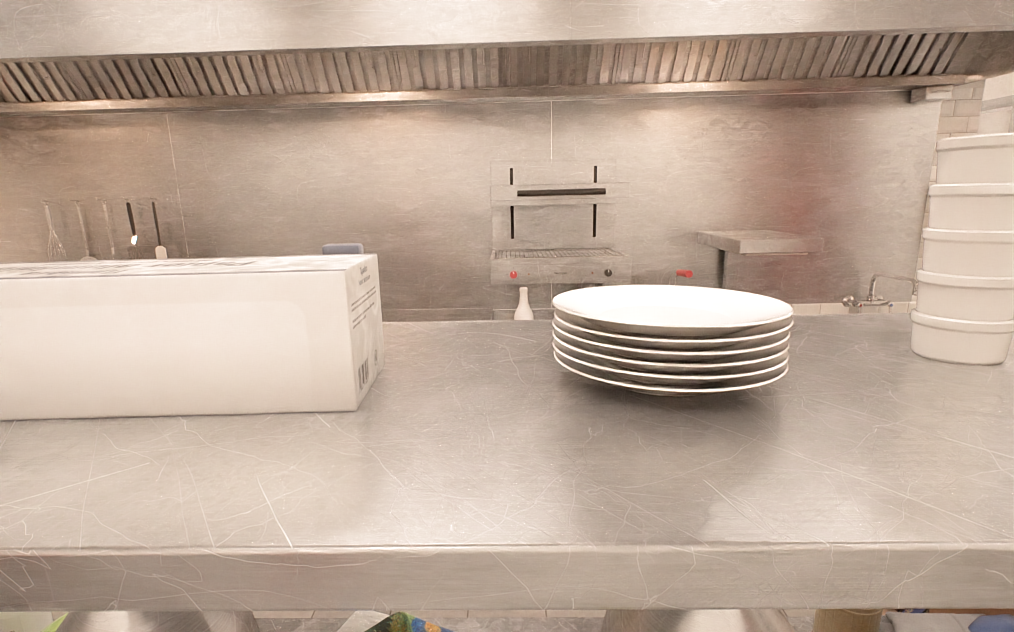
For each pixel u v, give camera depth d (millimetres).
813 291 2852
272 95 2580
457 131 2711
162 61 2468
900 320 549
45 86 2579
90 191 2821
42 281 328
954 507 230
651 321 378
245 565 216
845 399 349
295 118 2715
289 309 333
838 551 208
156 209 2834
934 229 413
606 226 2680
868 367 410
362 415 343
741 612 402
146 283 329
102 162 2786
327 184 2785
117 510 243
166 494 256
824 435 299
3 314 332
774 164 2712
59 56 1665
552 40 1623
